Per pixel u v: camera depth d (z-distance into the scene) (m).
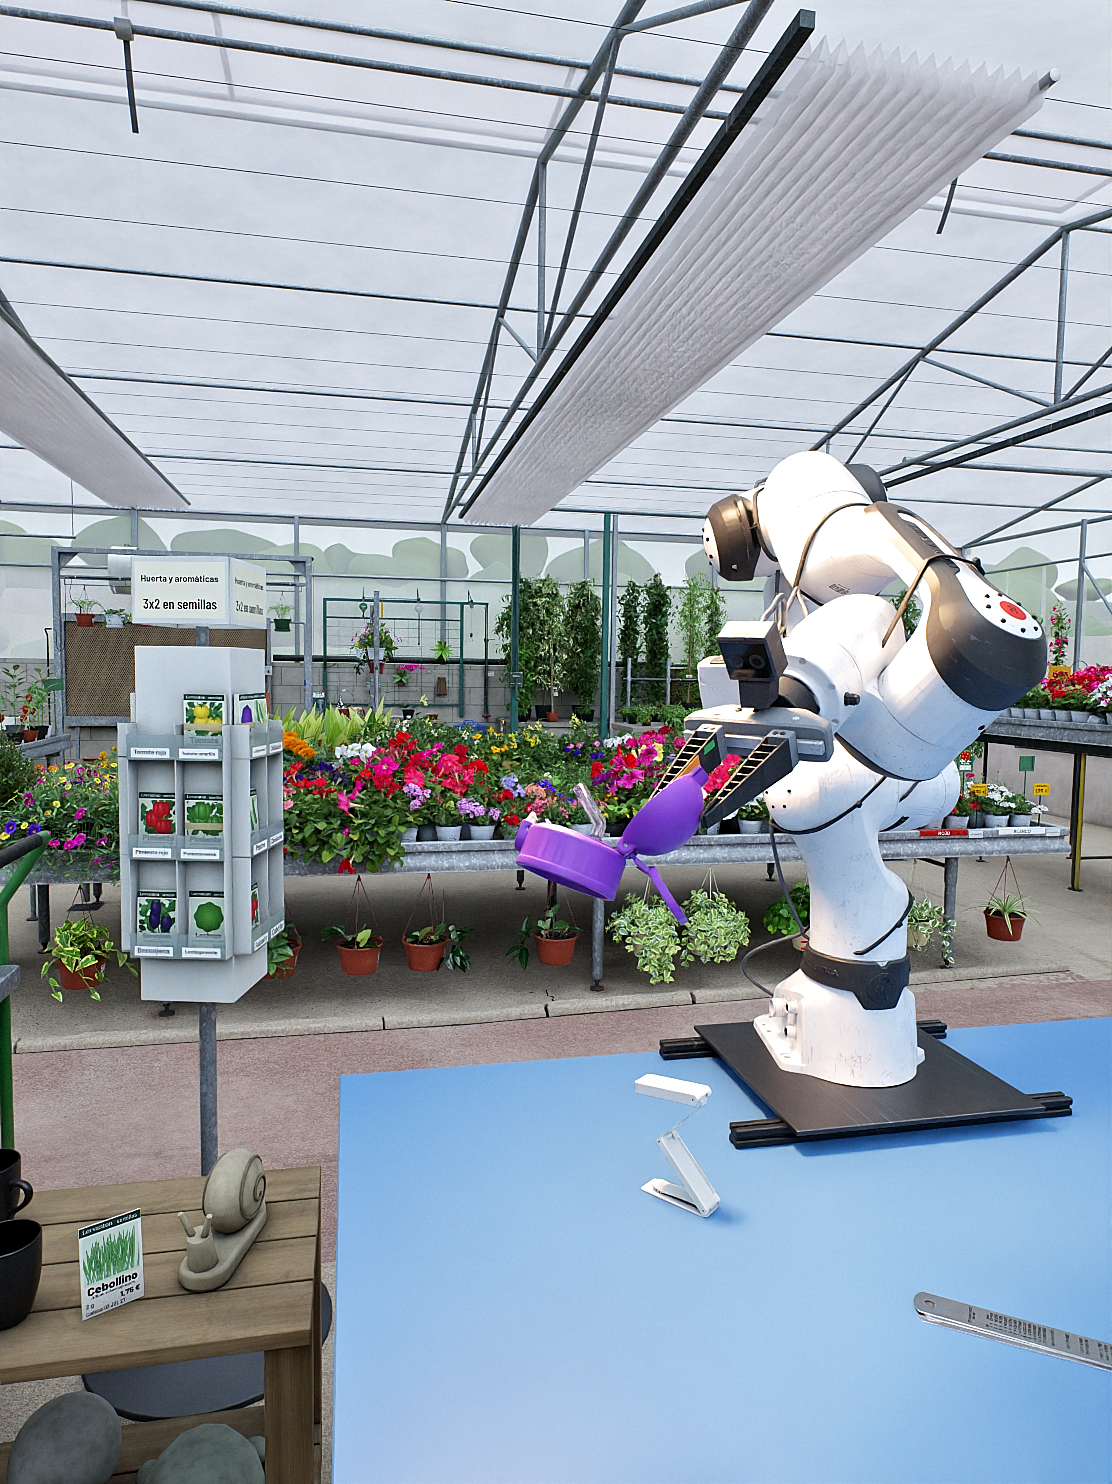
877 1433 0.609
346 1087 1.102
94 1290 1.192
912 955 4.501
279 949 3.504
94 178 5.143
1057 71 2.395
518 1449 0.592
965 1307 0.727
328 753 5.207
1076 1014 3.736
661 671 10.481
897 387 7.472
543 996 3.853
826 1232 0.828
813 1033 1.092
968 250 5.975
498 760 5.179
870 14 3.441
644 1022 3.584
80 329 6.595
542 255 5.061
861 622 0.819
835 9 3.420
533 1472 0.575
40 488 9.349
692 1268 0.775
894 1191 0.896
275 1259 1.312
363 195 5.333
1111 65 3.730
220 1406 1.672
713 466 9.243
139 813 1.713
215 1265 1.252
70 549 9.049
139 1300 1.227
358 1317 0.711
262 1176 1.359
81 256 5.801
